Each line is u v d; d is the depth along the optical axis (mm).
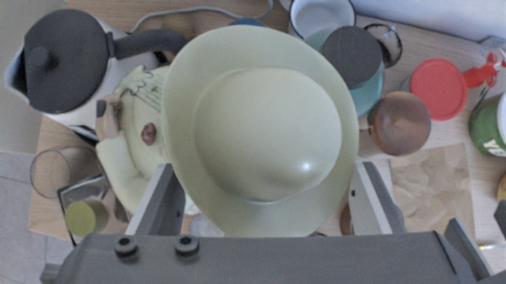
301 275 92
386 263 94
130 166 208
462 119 618
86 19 412
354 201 162
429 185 612
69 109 410
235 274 93
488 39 594
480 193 610
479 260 253
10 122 628
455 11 540
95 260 96
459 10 533
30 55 388
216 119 137
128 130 211
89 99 415
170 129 143
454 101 529
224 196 155
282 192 134
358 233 153
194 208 211
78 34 408
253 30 159
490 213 608
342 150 167
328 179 168
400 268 92
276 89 130
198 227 612
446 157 614
